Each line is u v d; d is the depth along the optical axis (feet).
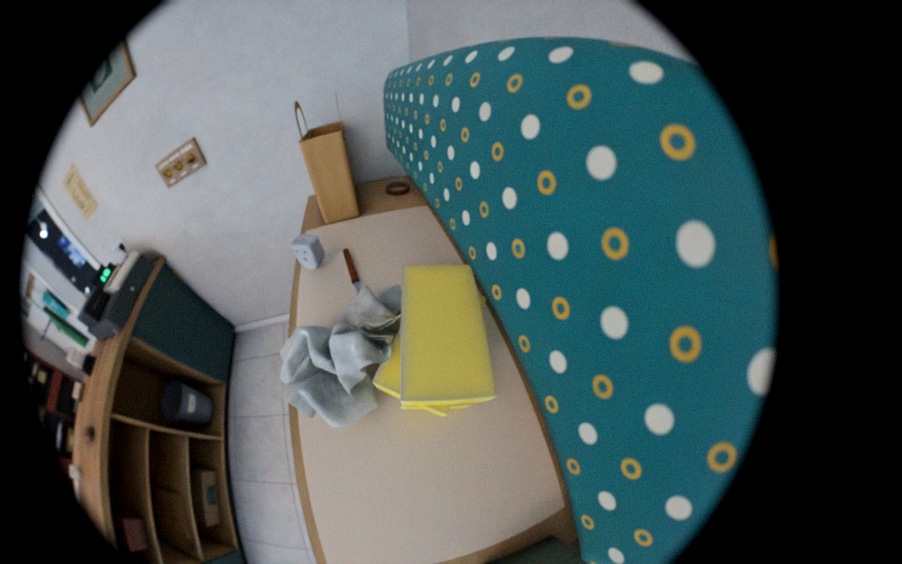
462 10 0.498
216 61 0.797
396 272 1.630
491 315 1.361
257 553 1.658
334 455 0.918
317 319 1.425
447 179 0.602
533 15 0.251
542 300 0.335
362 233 1.949
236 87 1.167
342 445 0.952
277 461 2.998
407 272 1.033
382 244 1.833
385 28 1.089
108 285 1.276
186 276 2.891
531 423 0.934
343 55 1.287
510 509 0.669
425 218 2.034
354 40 1.160
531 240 0.331
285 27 0.816
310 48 1.119
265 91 1.356
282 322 4.850
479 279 0.573
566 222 0.242
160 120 0.925
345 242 1.889
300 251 1.485
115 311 1.269
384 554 0.578
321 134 1.902
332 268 1.704
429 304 0.919
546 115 0.197
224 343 3.935
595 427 0.213
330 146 1.468
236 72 1.024
